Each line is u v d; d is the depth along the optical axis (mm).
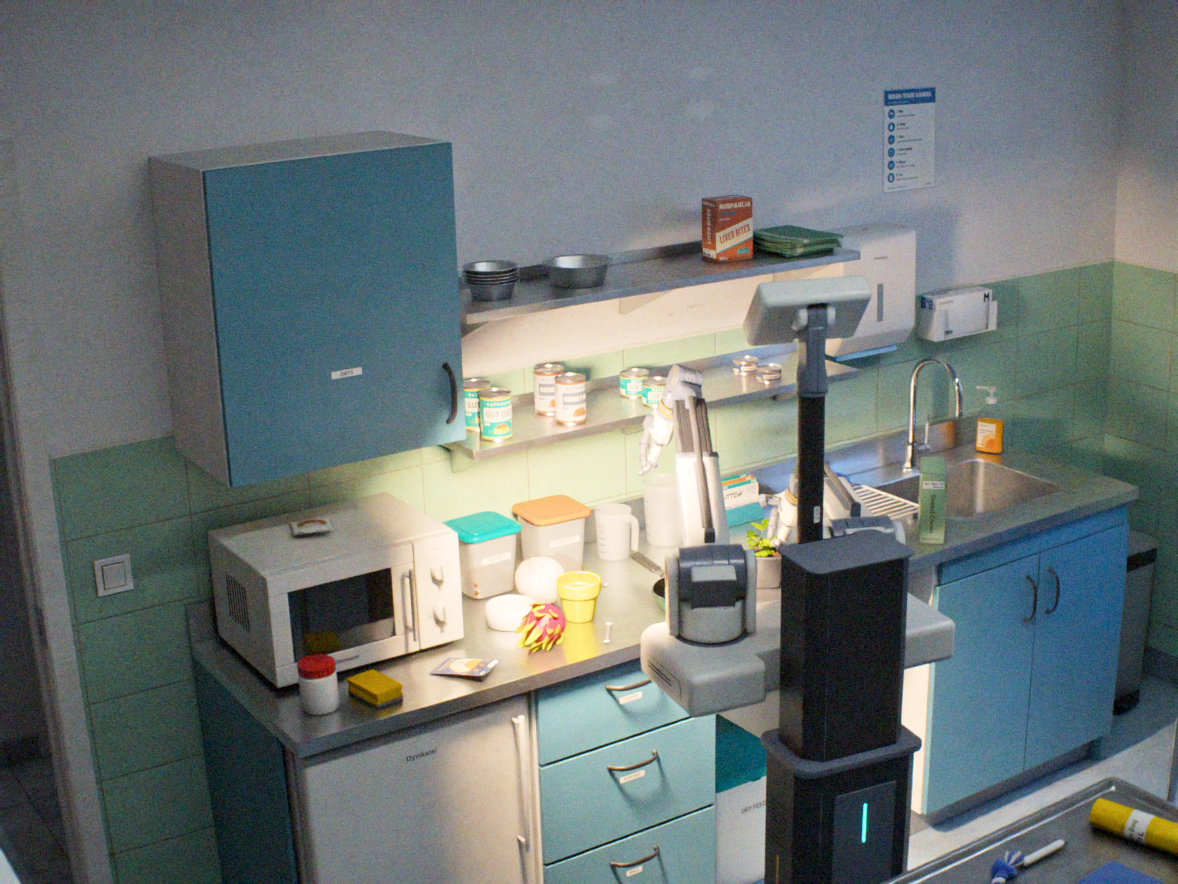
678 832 3941
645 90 4117
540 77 3941
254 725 3478
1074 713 4732
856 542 3083
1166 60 4939
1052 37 4892
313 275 3355
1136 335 5270
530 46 3905
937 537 4231
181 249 3363
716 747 4354
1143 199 5135
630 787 3819
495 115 3899
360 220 3384
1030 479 4743
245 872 3770
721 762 4272
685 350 4383
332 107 3662
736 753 4317
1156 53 4966
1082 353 5305
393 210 3421
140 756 3771
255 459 3380
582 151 4058
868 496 4523
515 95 3915
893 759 3107
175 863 3887
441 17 3757
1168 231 5075
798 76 4378
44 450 3463
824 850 3101
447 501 4081
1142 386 5289
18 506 3515
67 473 3517
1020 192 4964
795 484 3762
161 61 3415
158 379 3586
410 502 4023
